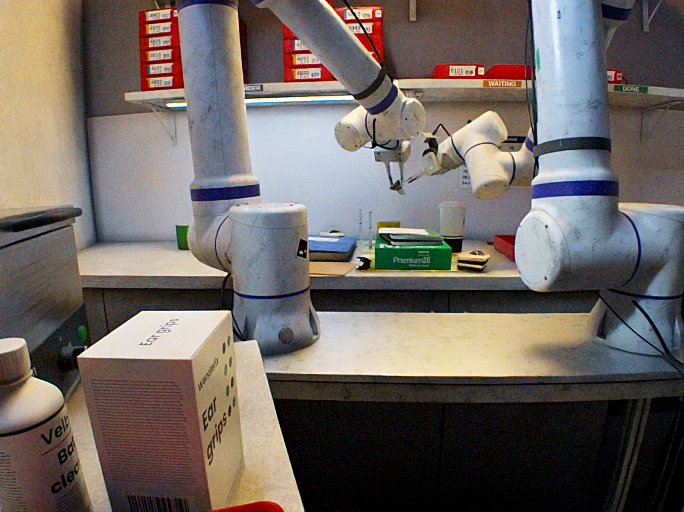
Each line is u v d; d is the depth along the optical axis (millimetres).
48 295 403
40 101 1180
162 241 1733
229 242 791
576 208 682
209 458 257
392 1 1506
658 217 688
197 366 243
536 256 736
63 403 250
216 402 277
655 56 1474
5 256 317
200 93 814
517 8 1480
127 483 251
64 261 456
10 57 961
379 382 689
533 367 695
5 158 956
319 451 1194
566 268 680
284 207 750
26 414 222
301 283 795
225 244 803
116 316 1149
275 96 1380
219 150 842
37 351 360
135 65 1609
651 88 1255
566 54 677
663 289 706
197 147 848
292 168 1648
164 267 1197
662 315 714
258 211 733
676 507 1229
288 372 696
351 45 871
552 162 718
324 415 1169
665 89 1251
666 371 649
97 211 1735
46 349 381
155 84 1364
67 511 241
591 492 1376
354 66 898
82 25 1586
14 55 984
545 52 709
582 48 666
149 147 1666
